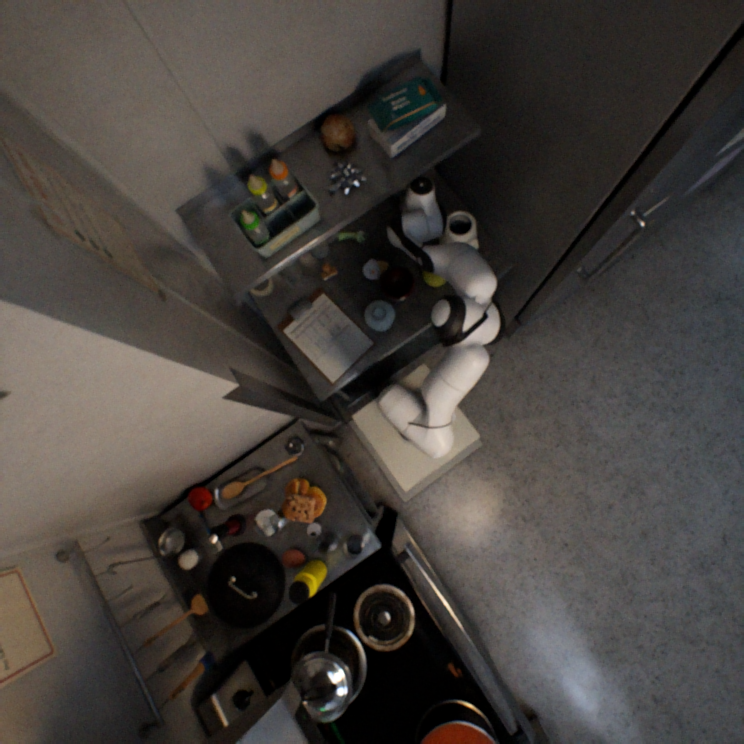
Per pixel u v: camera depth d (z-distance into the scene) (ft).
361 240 5.377
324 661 4.147
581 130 3.284
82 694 3.028
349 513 4.764
